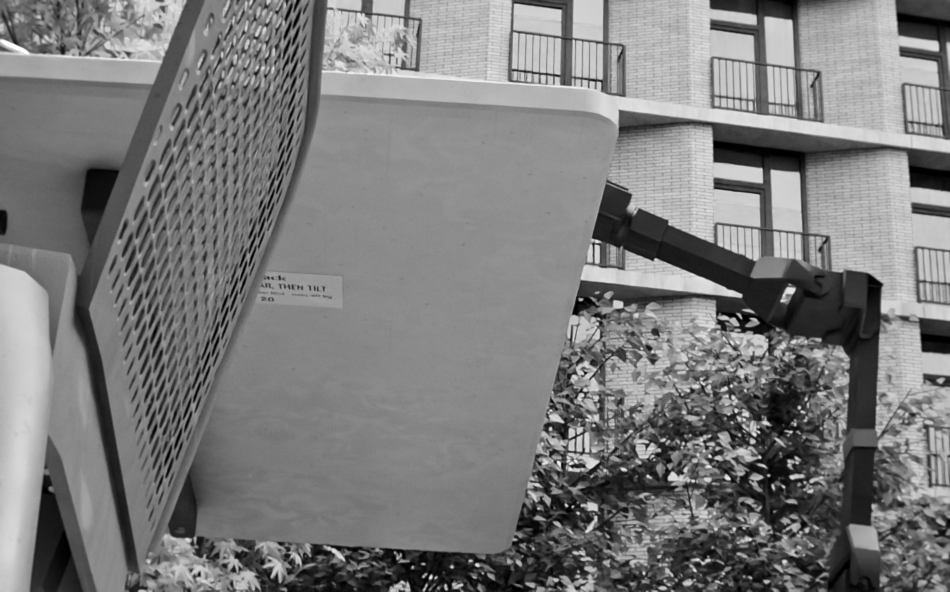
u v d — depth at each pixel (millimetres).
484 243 1170
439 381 1373
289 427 1470
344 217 1145
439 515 1650
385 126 1044
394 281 1224
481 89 1034
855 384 1819
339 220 1149
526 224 1144
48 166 1100
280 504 1641
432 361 1340
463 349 1319
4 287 564
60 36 3263
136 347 692
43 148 1080
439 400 1407
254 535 1725
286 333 1306
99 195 1092
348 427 1465
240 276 902
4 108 1040
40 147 1079
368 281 1225
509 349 1316
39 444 517
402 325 1286
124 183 616
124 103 1031
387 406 1422
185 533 1632
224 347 890
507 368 1347
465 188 1106
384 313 1270
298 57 809
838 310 1831
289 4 746
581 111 1033
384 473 1557
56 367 587
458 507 1628
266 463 1547
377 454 1517
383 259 1195
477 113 1032
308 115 888
